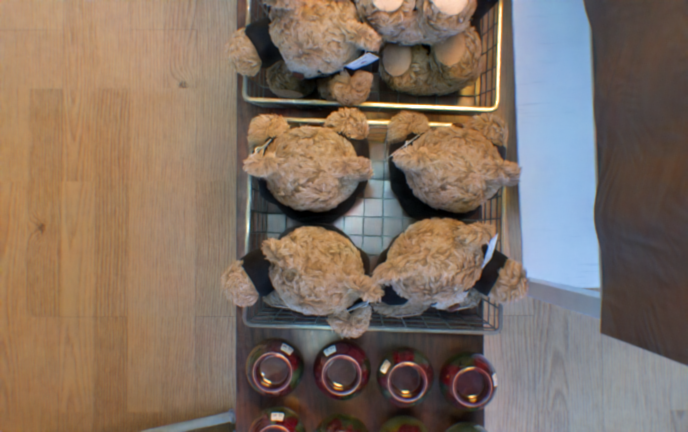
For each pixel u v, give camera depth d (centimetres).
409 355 91.9
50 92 179.8
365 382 92.0
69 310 177.7
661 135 75.1
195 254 178.3
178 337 177.5
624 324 84.7
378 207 98.9
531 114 156.9
